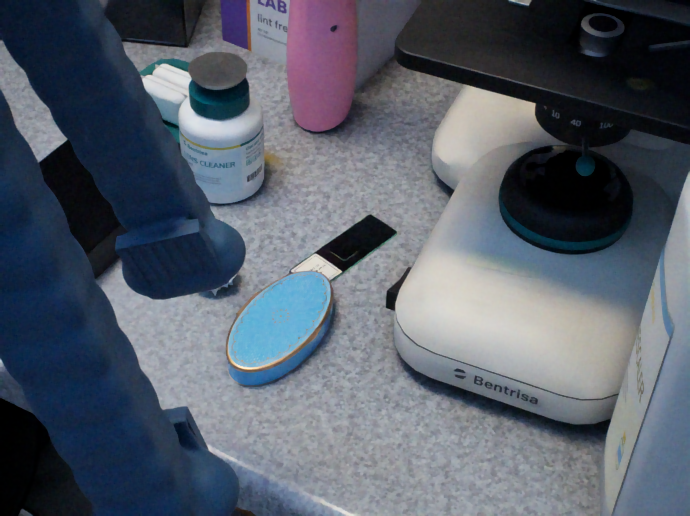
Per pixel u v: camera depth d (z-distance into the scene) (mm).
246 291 726
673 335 497
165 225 506
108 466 402
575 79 577
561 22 612
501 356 639
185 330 702
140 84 468
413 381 679
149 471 403
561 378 631
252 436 648
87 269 372
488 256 675
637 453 553
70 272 359
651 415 532
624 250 682
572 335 636
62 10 413
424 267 673
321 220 773
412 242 761
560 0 627
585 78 578
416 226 772
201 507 431
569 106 571
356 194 792
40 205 348
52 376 374
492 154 742
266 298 700
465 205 707
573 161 695
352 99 832
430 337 651
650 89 573
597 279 665
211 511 433
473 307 650
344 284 732
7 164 331
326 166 812
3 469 995
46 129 832
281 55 891
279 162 814
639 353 554
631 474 564
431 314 653
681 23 612
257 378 669
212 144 744
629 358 637
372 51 870
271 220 772
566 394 630
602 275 667
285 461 637
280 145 827
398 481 630
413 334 655
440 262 672
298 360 681
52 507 1677
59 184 751
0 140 328
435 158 786
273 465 635
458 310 649
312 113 821
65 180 754
